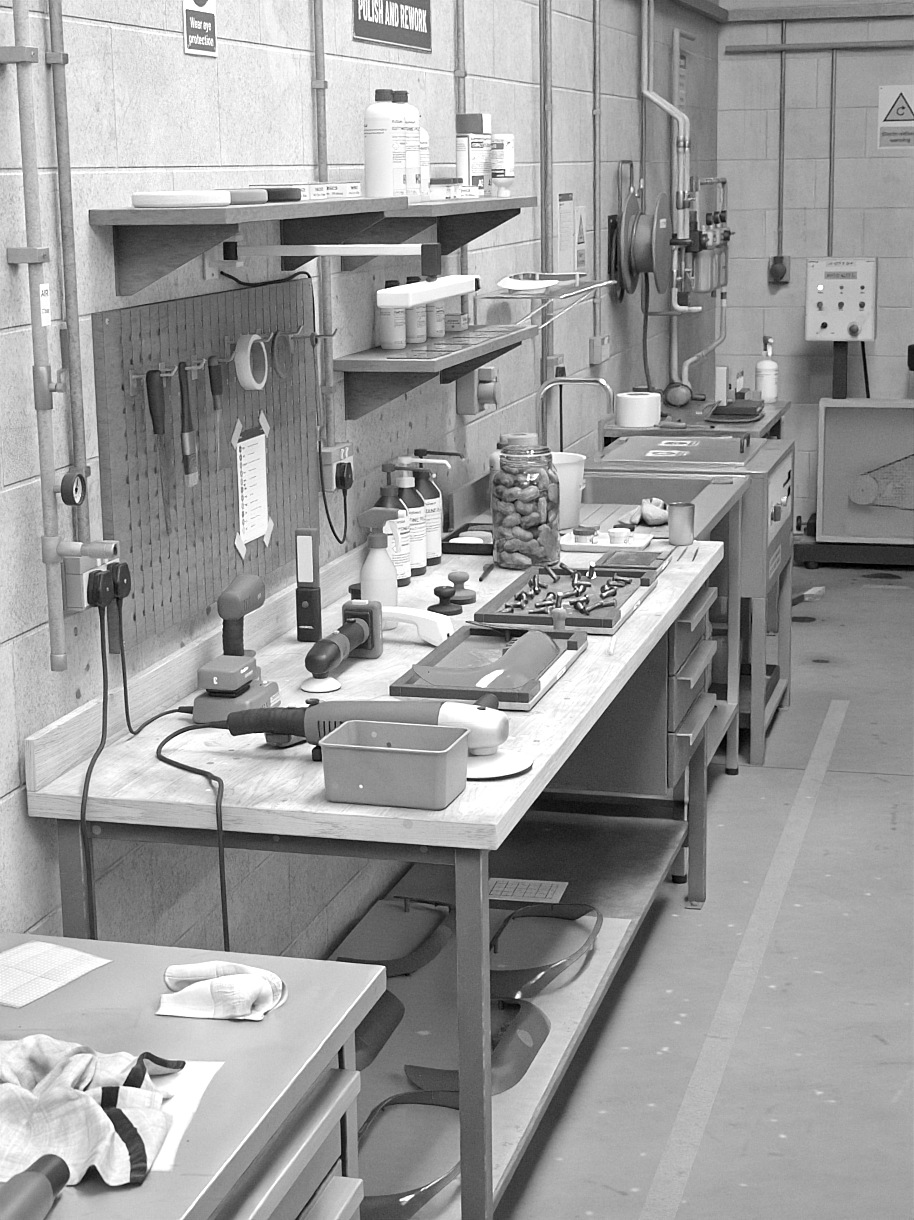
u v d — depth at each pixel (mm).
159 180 3489
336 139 4364
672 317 8380
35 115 3047
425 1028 3911
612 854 4890
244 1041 2176
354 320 4530
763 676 6226
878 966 4708
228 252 3686
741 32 9465
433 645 3961
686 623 4688
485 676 3531
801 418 9755
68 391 3189
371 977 2343
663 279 7250
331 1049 2194
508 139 5008
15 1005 2277
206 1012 2245
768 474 6120
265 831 2981
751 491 6119
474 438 5561
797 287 9635
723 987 4603
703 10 8733
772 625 8036
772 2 9402
